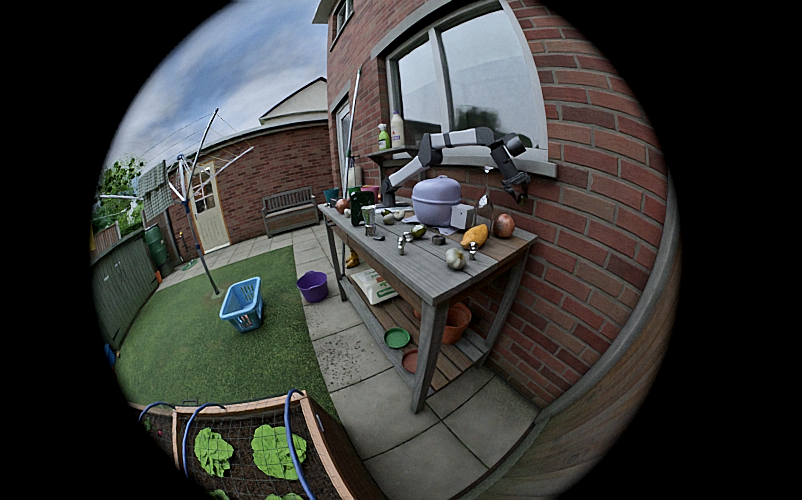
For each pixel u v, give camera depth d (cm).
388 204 89.6
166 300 141.2
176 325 106.1
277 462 21.8
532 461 18.3
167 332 91.8
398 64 99.6
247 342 111.5
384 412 73.6
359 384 90.1
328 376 94.3
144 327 77.5
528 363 63.6
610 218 25.3
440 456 47.2
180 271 232.7
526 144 138.4
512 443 41.5
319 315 144.4
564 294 46.6
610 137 15.1
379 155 124.3
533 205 52.7
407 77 100.2
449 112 78.6
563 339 46.6
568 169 35.1
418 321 105.4
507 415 57.6
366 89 122.8
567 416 25.3
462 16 30.2
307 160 366.4
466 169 75.8
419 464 44.9
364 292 126.9
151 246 166.7
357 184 176.3
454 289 32.9
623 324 20.5
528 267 60.9
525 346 65.6
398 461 47.5
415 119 162.4
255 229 362.6
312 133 344.3
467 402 72.2
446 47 59.4
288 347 112.9
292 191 373.4
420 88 147.7
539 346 58.1
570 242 42.0
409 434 60.9
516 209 60.0
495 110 150.2
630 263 19.4
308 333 126.6
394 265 41.2
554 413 36.7
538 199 50.0
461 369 72.8
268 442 27.0
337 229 101.0
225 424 28.2
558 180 40.2
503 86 122.1
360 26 83.2
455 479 33.4
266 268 225.3
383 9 51.2
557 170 39.0
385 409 75.2
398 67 101.5
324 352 111.2
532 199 52.3
